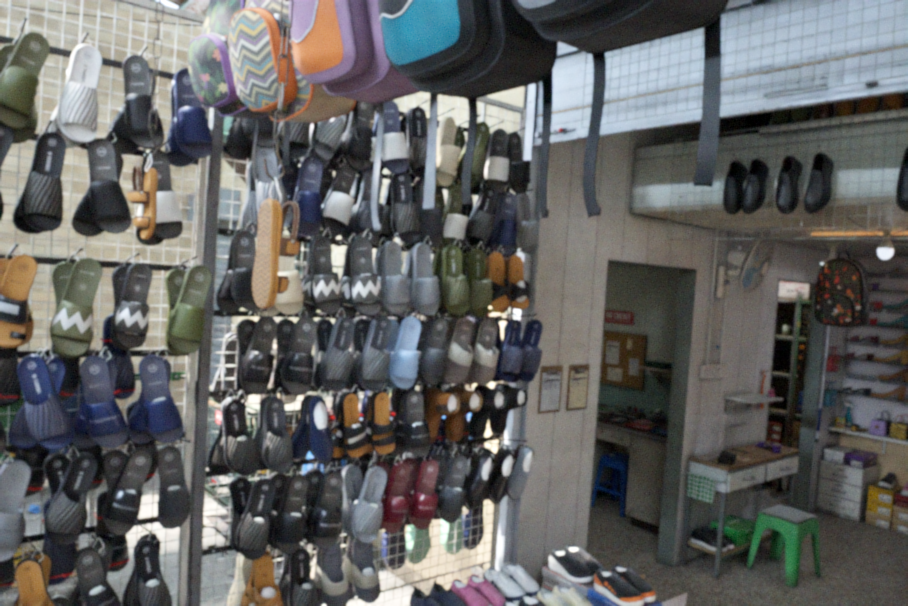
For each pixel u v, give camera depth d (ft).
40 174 6.420
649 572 14.976
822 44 7.837
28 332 6.630
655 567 15.272
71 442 6.948
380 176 9.053
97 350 7.435
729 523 15.800
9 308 6.136
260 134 7.942
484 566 11.932
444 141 9.663
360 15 4.127
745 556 16.214
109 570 7.559
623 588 10.223
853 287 14.674
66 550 7.080
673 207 12.749
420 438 9.148
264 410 8.182
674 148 12.623
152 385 7.104
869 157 10.139
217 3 5.972
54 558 7.036
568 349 12.642
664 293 19.527
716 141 3.000
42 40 6.546
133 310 6.832
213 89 5.929
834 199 10.511
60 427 6.345
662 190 12.959
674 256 14.580
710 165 3.026
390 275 8.916
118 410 6.762
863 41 7.491
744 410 16.950
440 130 9.635
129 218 7.030
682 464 15.337
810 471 19.701
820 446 20.003
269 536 8.620
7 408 7.093
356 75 4.337
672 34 3.114
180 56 22.302
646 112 9.718
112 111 21.137
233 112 6.221
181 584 8.183
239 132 8.019
